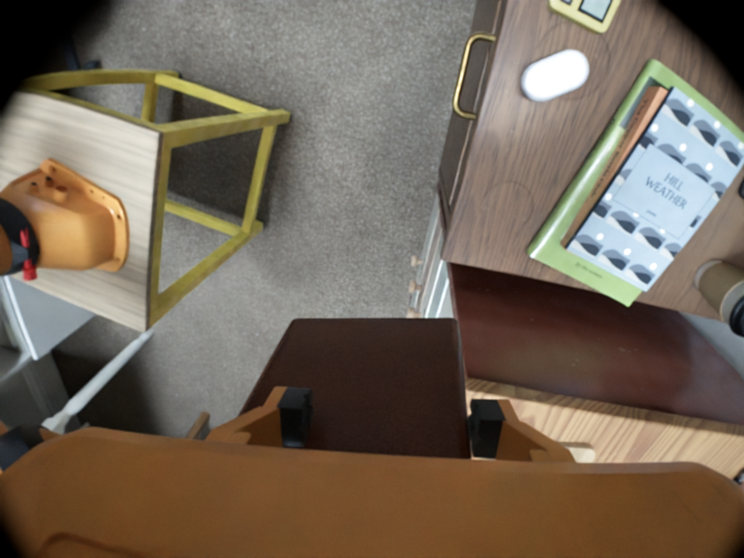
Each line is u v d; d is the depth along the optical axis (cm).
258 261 129.3
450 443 14.0
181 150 111.3
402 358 18.5
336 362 18.7
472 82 56.6
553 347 40.3
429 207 113.4
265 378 18.2
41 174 51.7
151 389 171.0
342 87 98.3
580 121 36.4
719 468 33.5
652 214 35.5
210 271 90.7
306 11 88.8
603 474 9.3
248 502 8.3
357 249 123.1
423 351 18.8
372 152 106.7
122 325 151.9
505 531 7.8
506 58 34.2
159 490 8.4
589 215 36.6
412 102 98.6
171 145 53.6
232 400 168.2
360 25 89.7
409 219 116.0
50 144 50.8
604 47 32.4
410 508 8.4
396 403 16.0
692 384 38.5
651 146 32.2
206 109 104.2
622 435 32.1
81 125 49.1
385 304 133.1
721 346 49.7
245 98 101.8
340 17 89.0
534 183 40.3
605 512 8.2
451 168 64.3
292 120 104.1
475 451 13.8
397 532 7.7
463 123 59.0
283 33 92.1
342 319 21.9
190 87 89.5
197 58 96.7
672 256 37.5
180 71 98.8
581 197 38.7
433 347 19.0
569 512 8.2
